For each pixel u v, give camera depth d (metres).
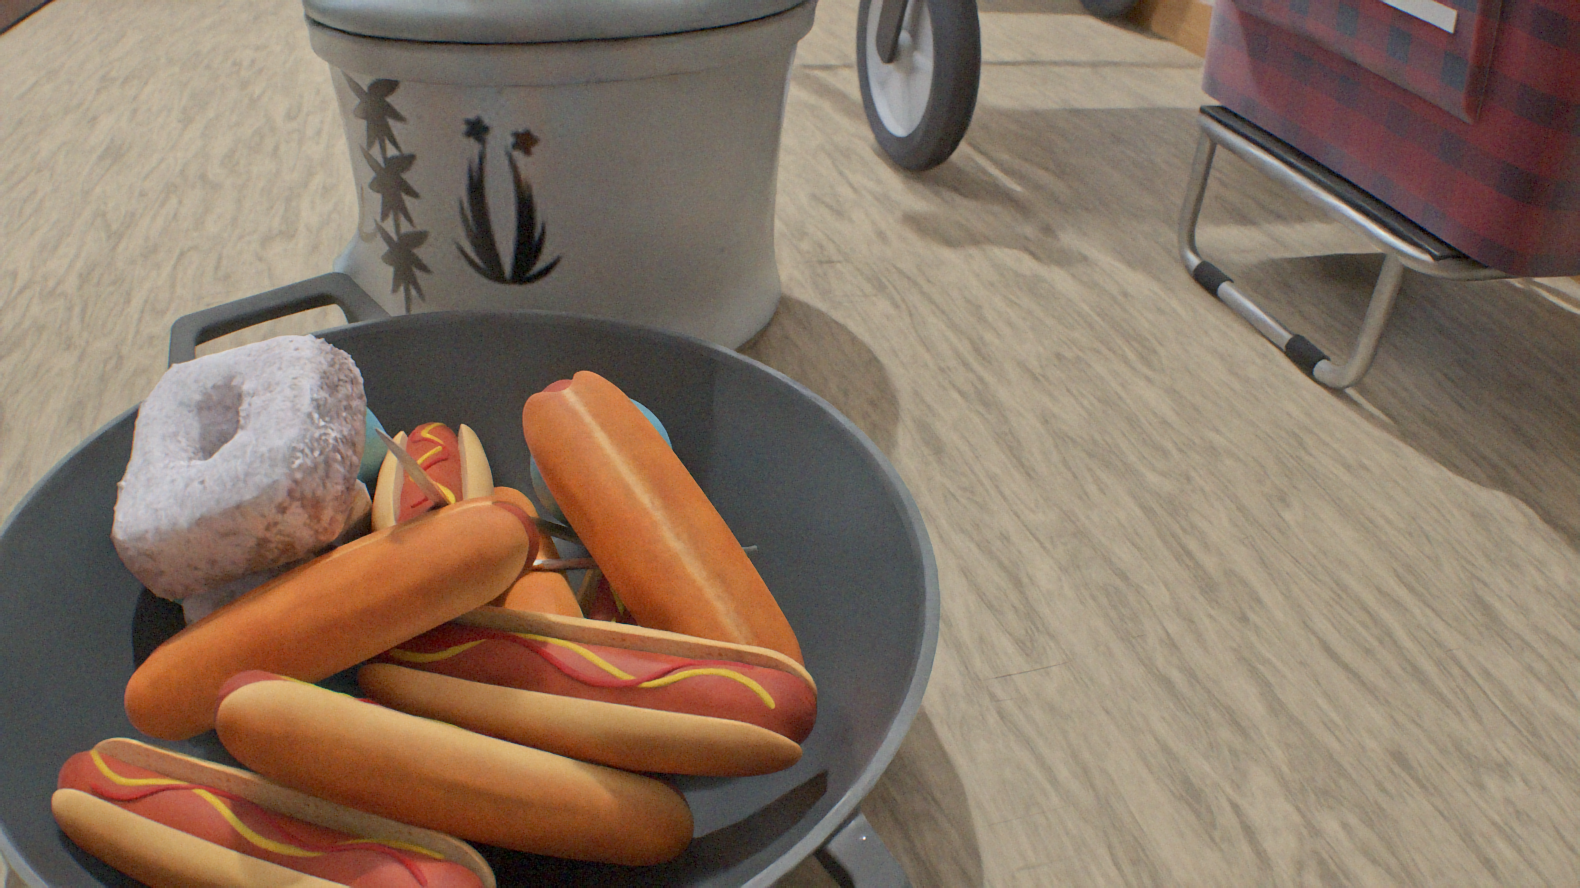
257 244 0.794
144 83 1.159
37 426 0.591
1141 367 0.700
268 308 0.517
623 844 0.330
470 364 0.536
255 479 0.334
